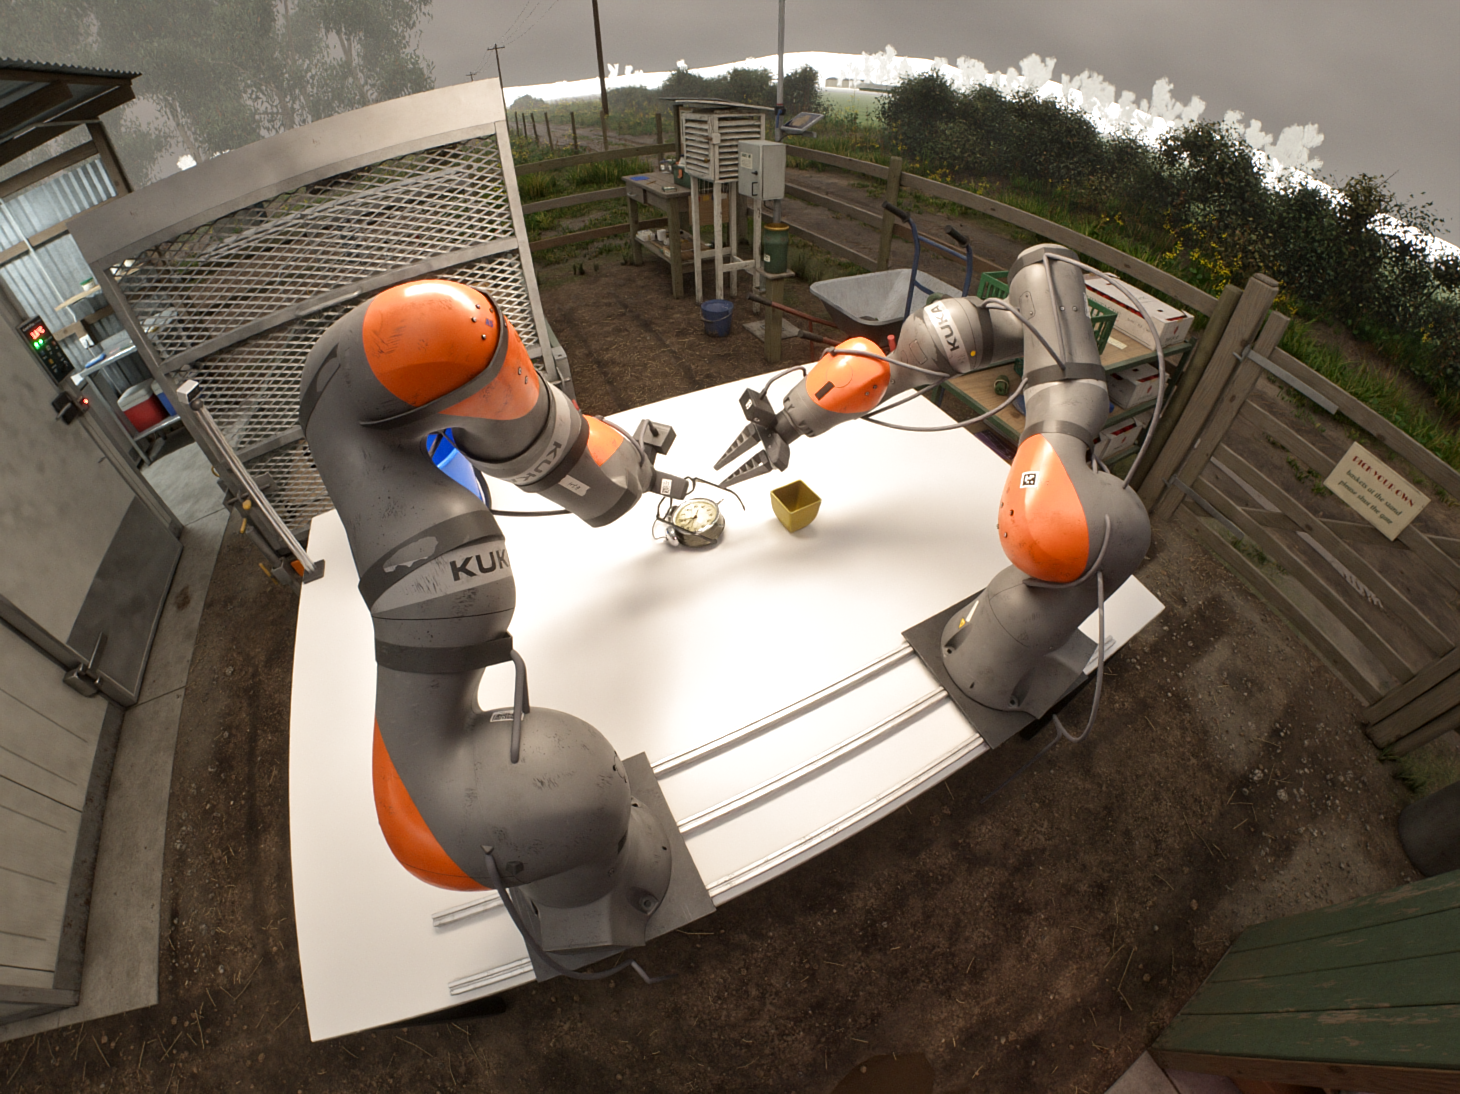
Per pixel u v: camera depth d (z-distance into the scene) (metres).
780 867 0.746
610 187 7.520
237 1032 0.894
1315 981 0.632
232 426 1.209
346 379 0.371
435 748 0.389
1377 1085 0.372
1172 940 1.096
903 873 1.347
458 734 0.414
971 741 0.856
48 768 1.071
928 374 0.856
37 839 0.925
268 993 0.994
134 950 0.961
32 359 1.275
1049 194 7.702
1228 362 1.678
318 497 1.505
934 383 0.872
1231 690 1.646
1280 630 1.810
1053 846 1.354
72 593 1.367
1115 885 1.241
